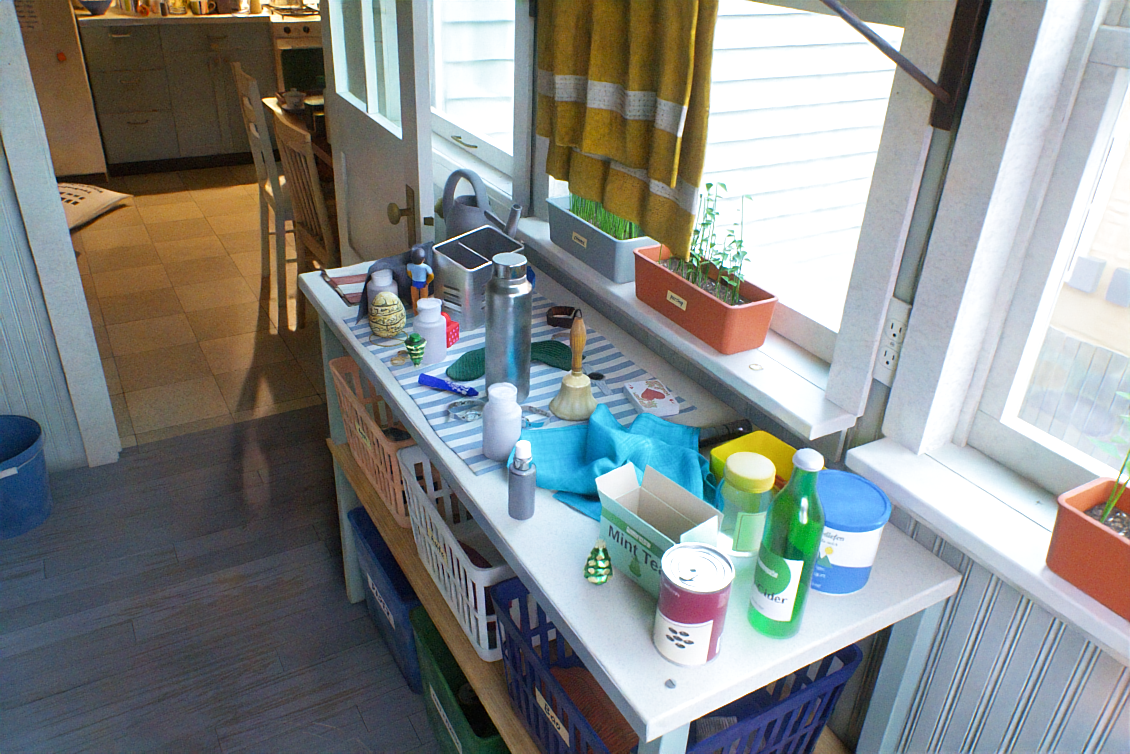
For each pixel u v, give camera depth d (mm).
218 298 3854
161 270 4099
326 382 1957
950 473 1068
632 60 939
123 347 3418
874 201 1074
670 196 985
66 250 2429
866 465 1083
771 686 1449
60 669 2029
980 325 1042
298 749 1869
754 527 1072
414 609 1816
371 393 1968
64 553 2373
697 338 1368
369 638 2153
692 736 1352
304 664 2073
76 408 2617
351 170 2550
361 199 2497
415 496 1554
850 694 1326
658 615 941
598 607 1013
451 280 1601
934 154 1003
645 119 963
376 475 1808
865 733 1253
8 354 2473
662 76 894
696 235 1336
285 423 2990
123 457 2775
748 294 1362
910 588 1064
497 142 2163
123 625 2156
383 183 2255
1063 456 1013
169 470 2725
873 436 1175
